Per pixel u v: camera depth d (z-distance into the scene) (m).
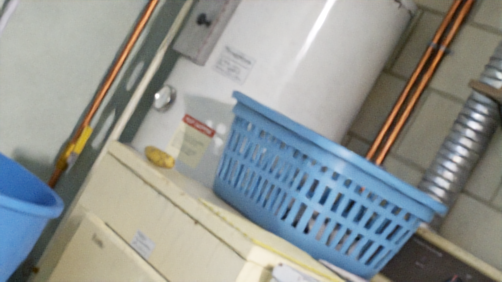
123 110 3.490
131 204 2.541
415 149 3.144
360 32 3.050
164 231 2.399
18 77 3.317
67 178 3.471
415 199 2.511
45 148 3.414
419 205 2.520
